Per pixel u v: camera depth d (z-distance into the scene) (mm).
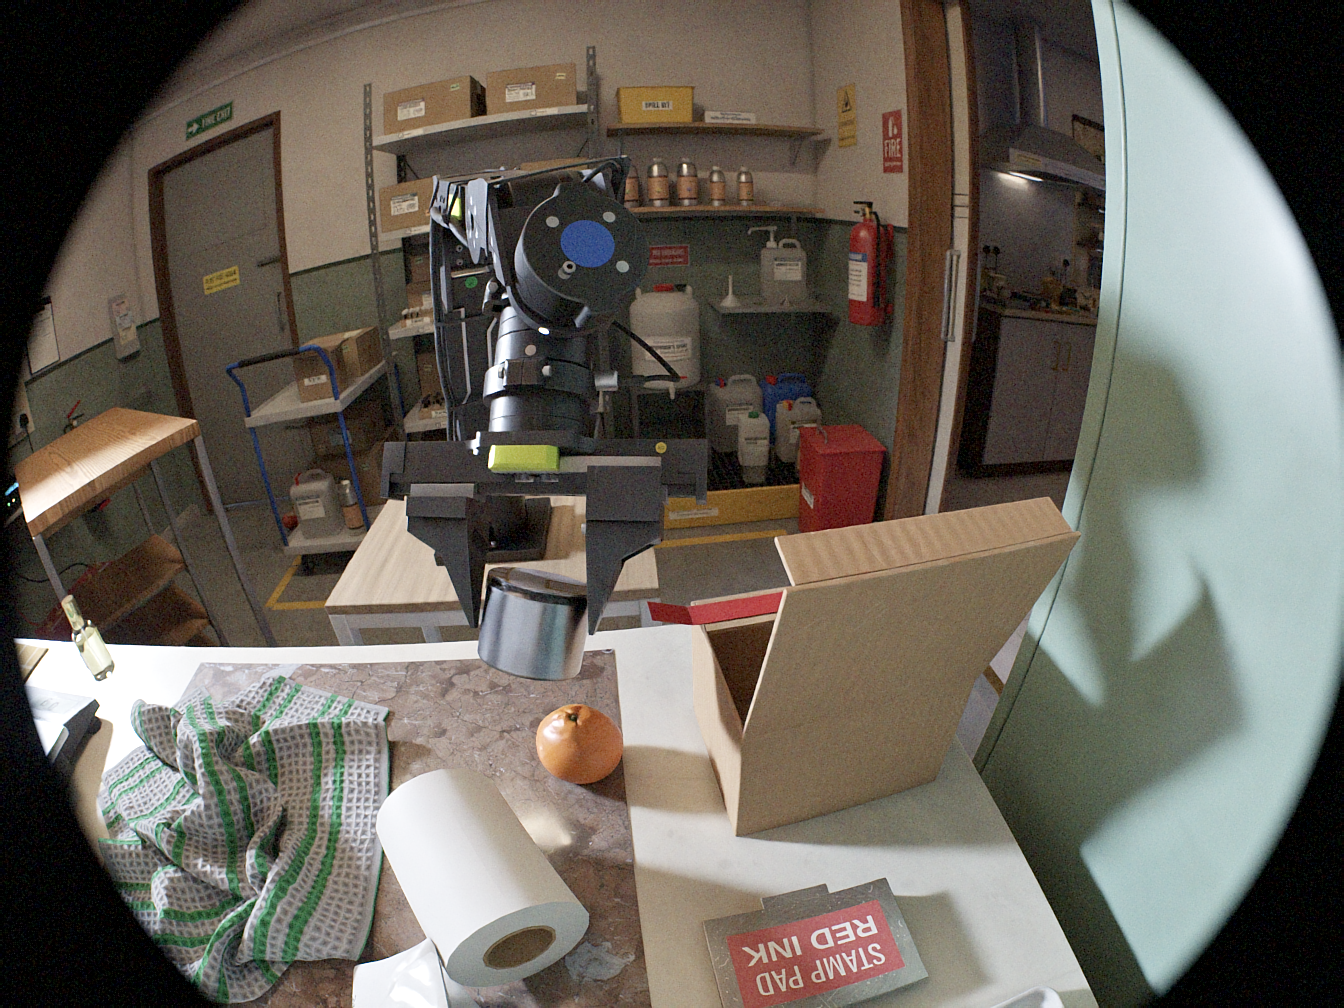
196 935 214
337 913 269
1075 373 2589
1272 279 156
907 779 368
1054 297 2540
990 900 285
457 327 571
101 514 1894
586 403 329
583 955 277
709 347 2812
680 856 343
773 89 2239
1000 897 285
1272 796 159
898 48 1474
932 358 1915
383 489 323
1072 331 2476
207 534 2571
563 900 249
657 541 317
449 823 270
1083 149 2124
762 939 272
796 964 256
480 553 332
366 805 358
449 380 601
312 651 511
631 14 1984
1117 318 283
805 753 324
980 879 301
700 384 2570
